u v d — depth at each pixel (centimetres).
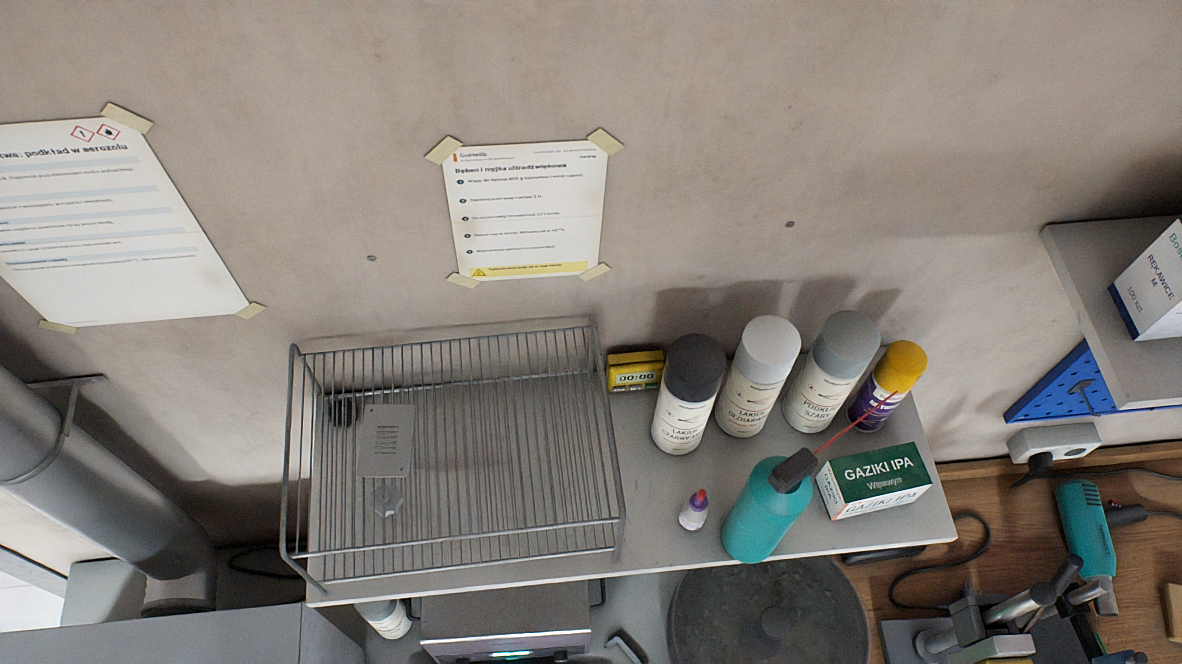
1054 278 105.0
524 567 100.2
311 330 97.4
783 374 94.1
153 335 94.8
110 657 113.2
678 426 99.8
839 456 107.7
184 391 106.8
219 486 135.3
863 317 94.2
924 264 98.9
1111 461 165.9
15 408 89.3
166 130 68.5
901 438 109.0
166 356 99.0
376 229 82.5
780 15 64.9
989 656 121.1
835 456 107.7
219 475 131.4
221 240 81.5
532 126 72.5
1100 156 84.5
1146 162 86.2
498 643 137.0
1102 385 133.1
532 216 83.1
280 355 101.5
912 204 88.3
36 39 59.8
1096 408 141.7
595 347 97.8
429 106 69.3
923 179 84.7
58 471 98.4
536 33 64.0
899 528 103.3
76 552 155.7
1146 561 158.3
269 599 156.2
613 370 106.2
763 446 108.2
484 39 64.0
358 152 73.1
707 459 107.2
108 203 75.1
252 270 86.2
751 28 65.7
